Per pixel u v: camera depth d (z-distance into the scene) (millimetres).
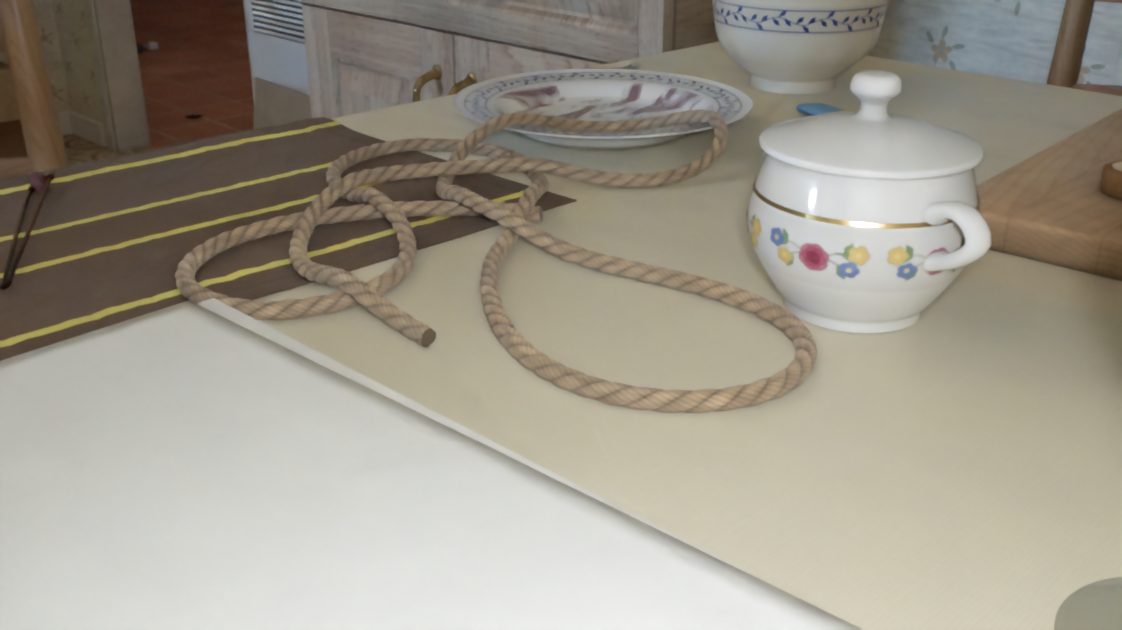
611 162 675
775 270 448
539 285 497
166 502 306
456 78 1530
